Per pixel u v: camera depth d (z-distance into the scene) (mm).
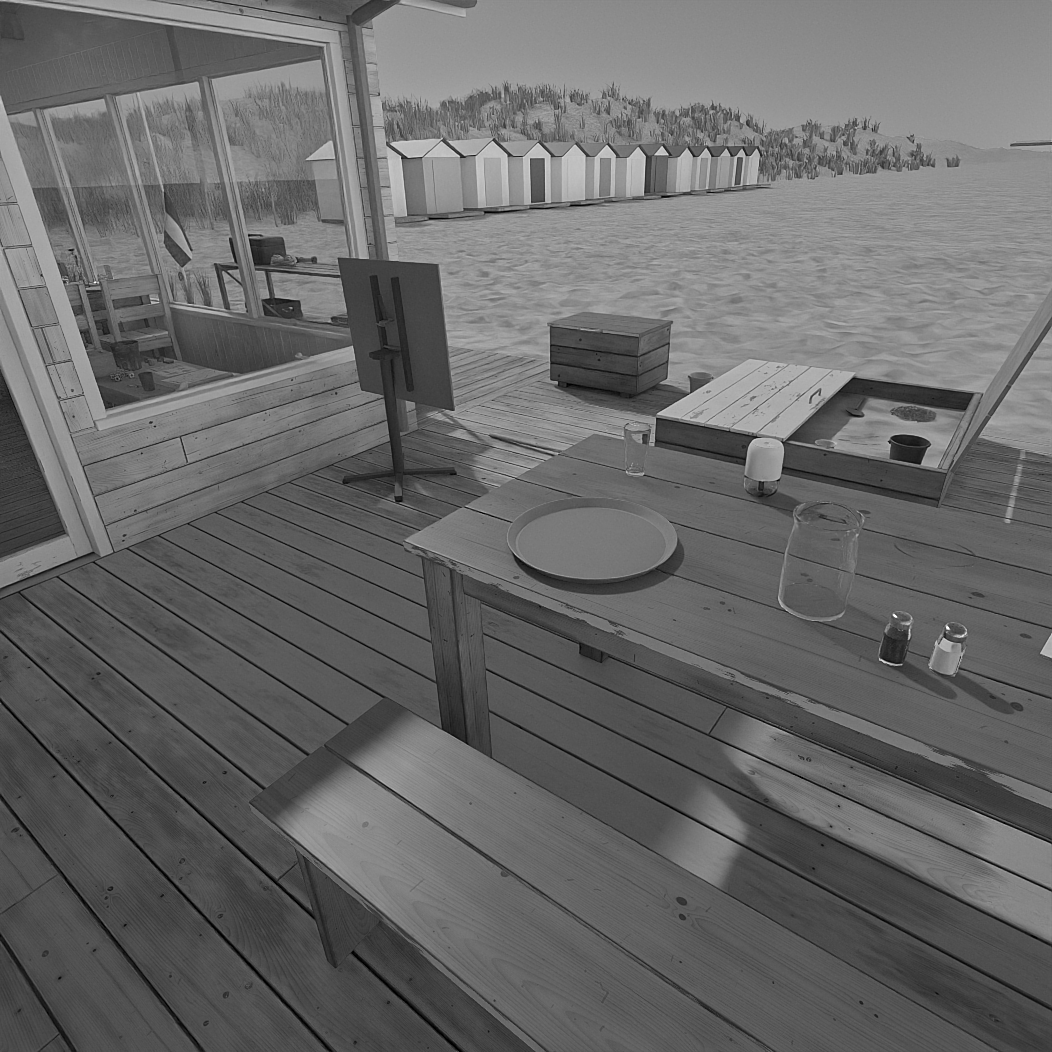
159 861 1630
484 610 2531
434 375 3325
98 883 1582
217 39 3895
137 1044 1284
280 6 2976
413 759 1312
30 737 2009
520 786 1247
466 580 1475
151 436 3002
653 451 1883
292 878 1581
